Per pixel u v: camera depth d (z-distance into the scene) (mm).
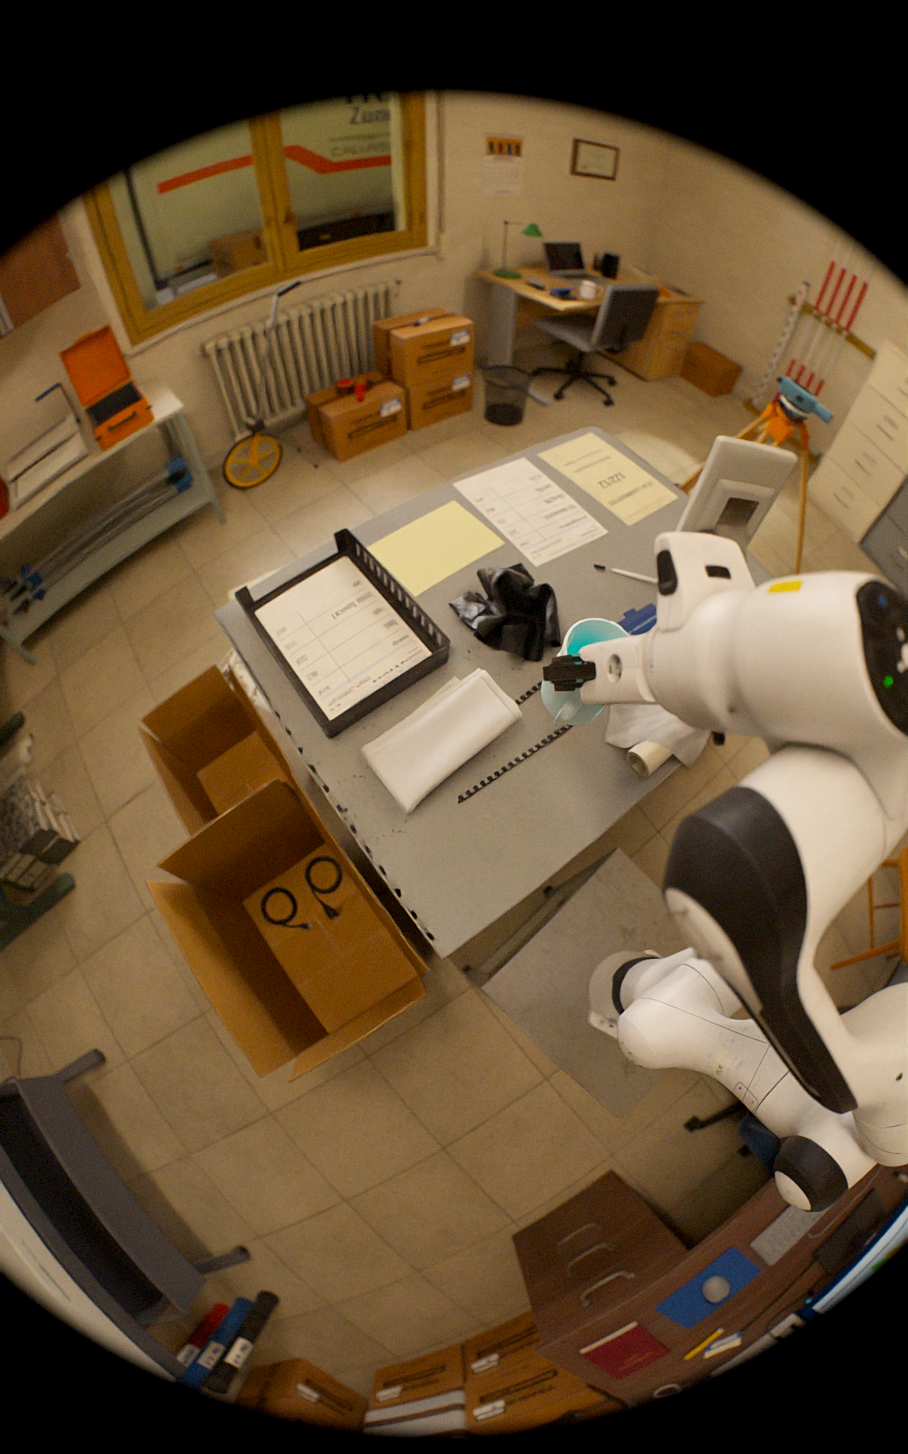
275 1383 787
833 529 2308
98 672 1974
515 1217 1290
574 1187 1324
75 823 1751
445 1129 1418
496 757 893
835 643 172
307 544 2163
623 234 2086
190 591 2097
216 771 1807
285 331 1826
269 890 1656
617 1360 533
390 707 924
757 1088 446
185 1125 1388
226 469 2110
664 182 1602
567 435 1190
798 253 1404
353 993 1562
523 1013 926
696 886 225
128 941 1609
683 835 248
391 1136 1408
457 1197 1325
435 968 1602
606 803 865
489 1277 1191
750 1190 1245
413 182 1357
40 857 1560
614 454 1168
